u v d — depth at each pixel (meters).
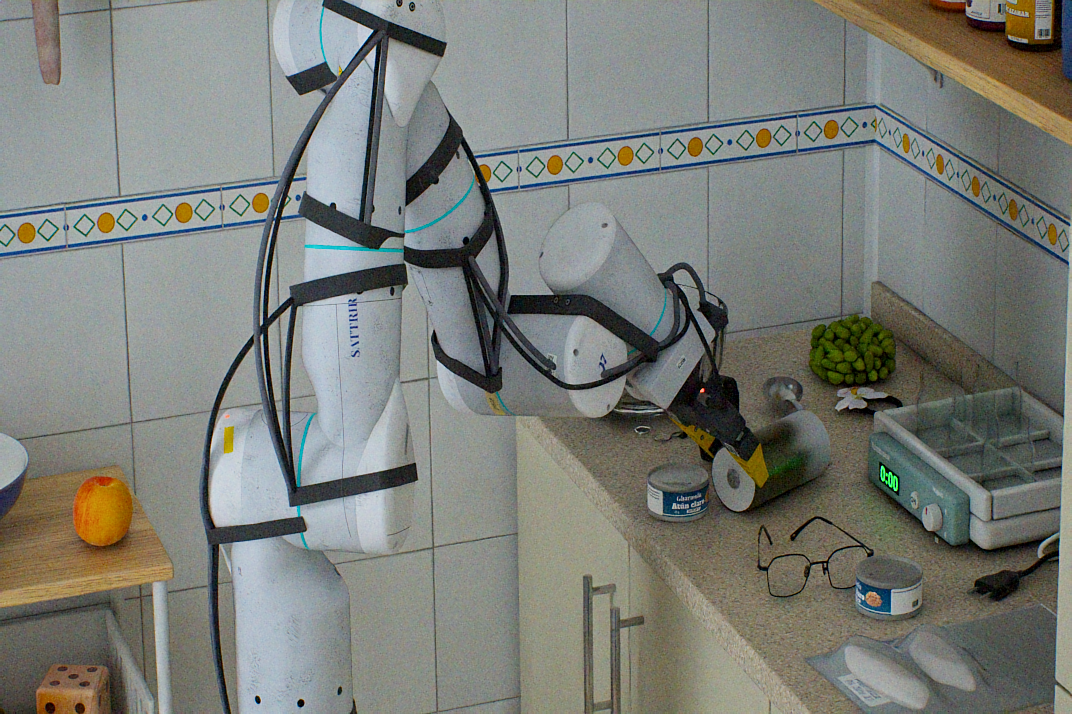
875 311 4.051
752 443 3.365
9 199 3.649
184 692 3.885
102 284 3.715
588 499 3.668
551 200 3.894
